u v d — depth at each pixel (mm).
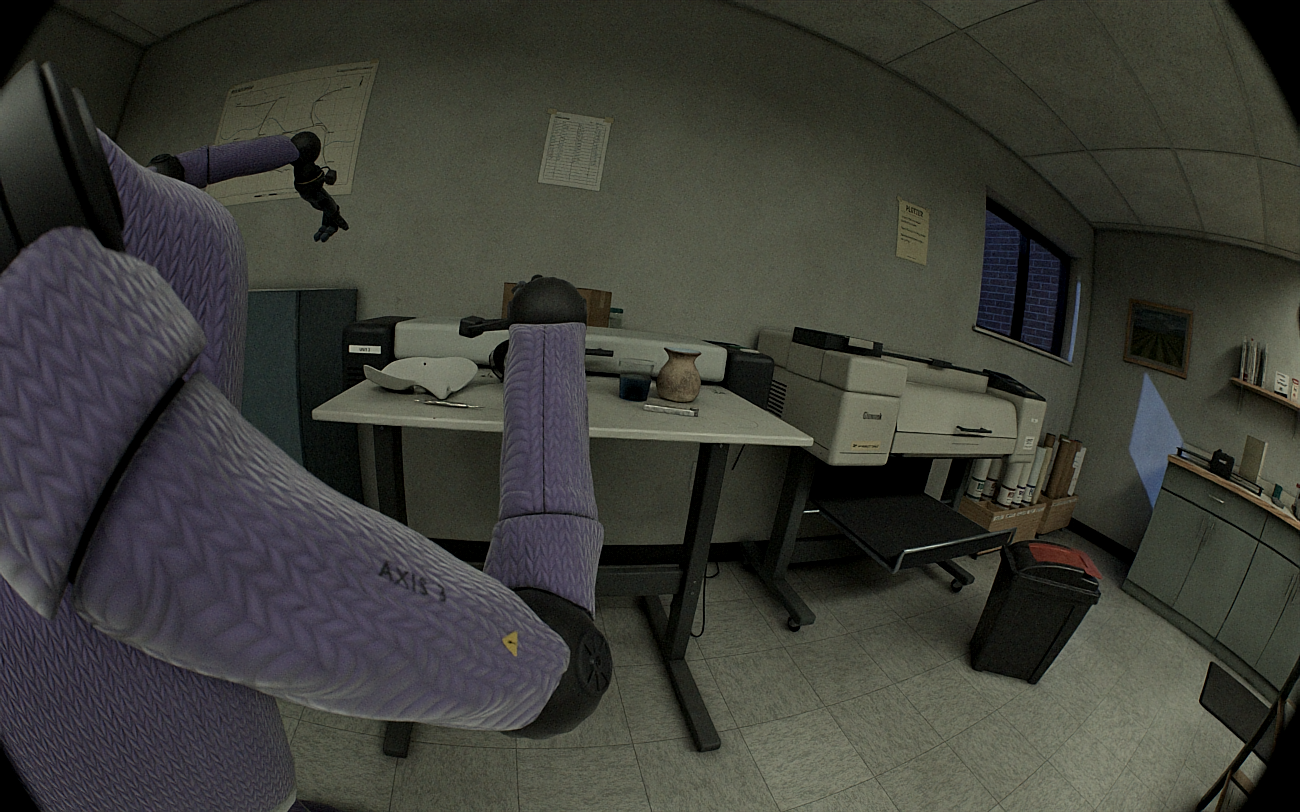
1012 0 666
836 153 1579
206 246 131
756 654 1372
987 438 1365
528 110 1319
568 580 249
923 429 1269
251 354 936
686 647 1260
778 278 1674
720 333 1684
